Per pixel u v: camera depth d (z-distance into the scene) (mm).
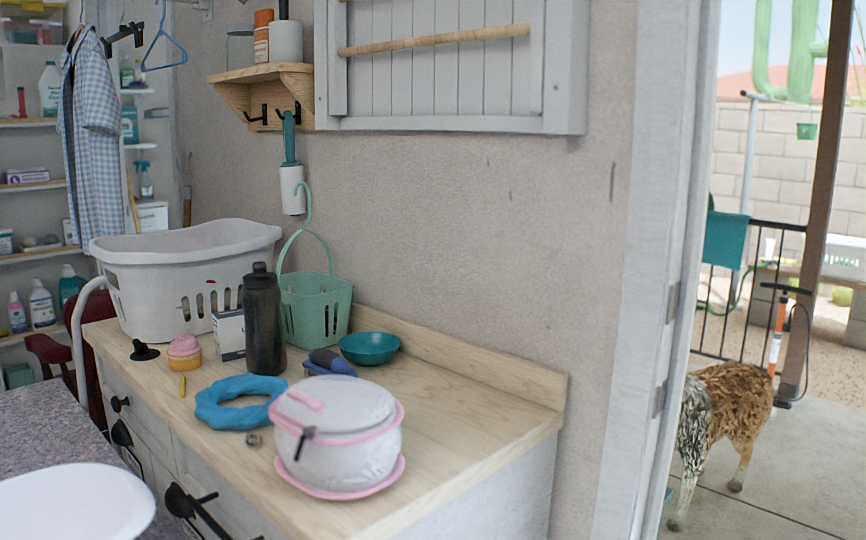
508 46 813
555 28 710
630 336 757
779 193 4754
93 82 1120
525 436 784
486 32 794
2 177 2258
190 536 960
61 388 1108
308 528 583
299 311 1039
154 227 3053
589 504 867
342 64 1041
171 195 3350
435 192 979
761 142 4779
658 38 656
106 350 1042
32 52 2274
